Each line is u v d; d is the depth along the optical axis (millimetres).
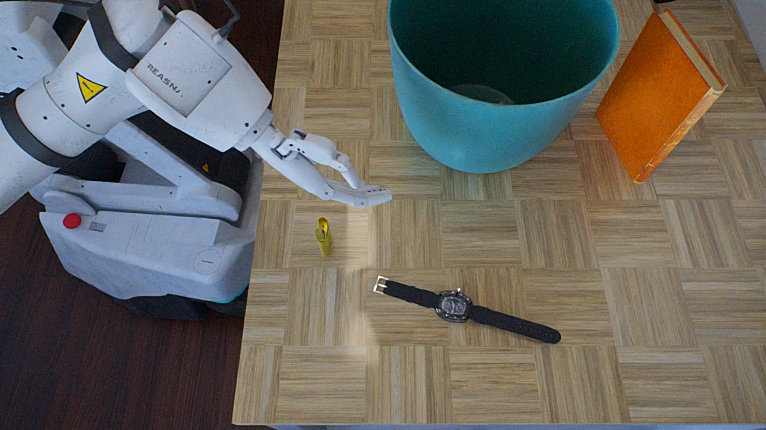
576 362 690
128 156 1366
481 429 1178
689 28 971
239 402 667
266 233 778
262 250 765
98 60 495
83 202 1211
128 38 484
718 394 671
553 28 779
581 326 712
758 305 725
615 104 813
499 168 749
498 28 833
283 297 732
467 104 596
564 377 681
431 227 782
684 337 705
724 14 988
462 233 777
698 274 746
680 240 771
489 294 733
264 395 671
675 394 671
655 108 724
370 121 873
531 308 724
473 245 768
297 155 538
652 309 723
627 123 795
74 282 1578
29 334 1505
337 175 824
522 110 590
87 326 1516
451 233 777
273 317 719
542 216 790
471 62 881
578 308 724
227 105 500
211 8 2121
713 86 627
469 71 890
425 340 704
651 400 667
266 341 703
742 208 796
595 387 675
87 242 1226
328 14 990
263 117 527
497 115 602
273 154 529
